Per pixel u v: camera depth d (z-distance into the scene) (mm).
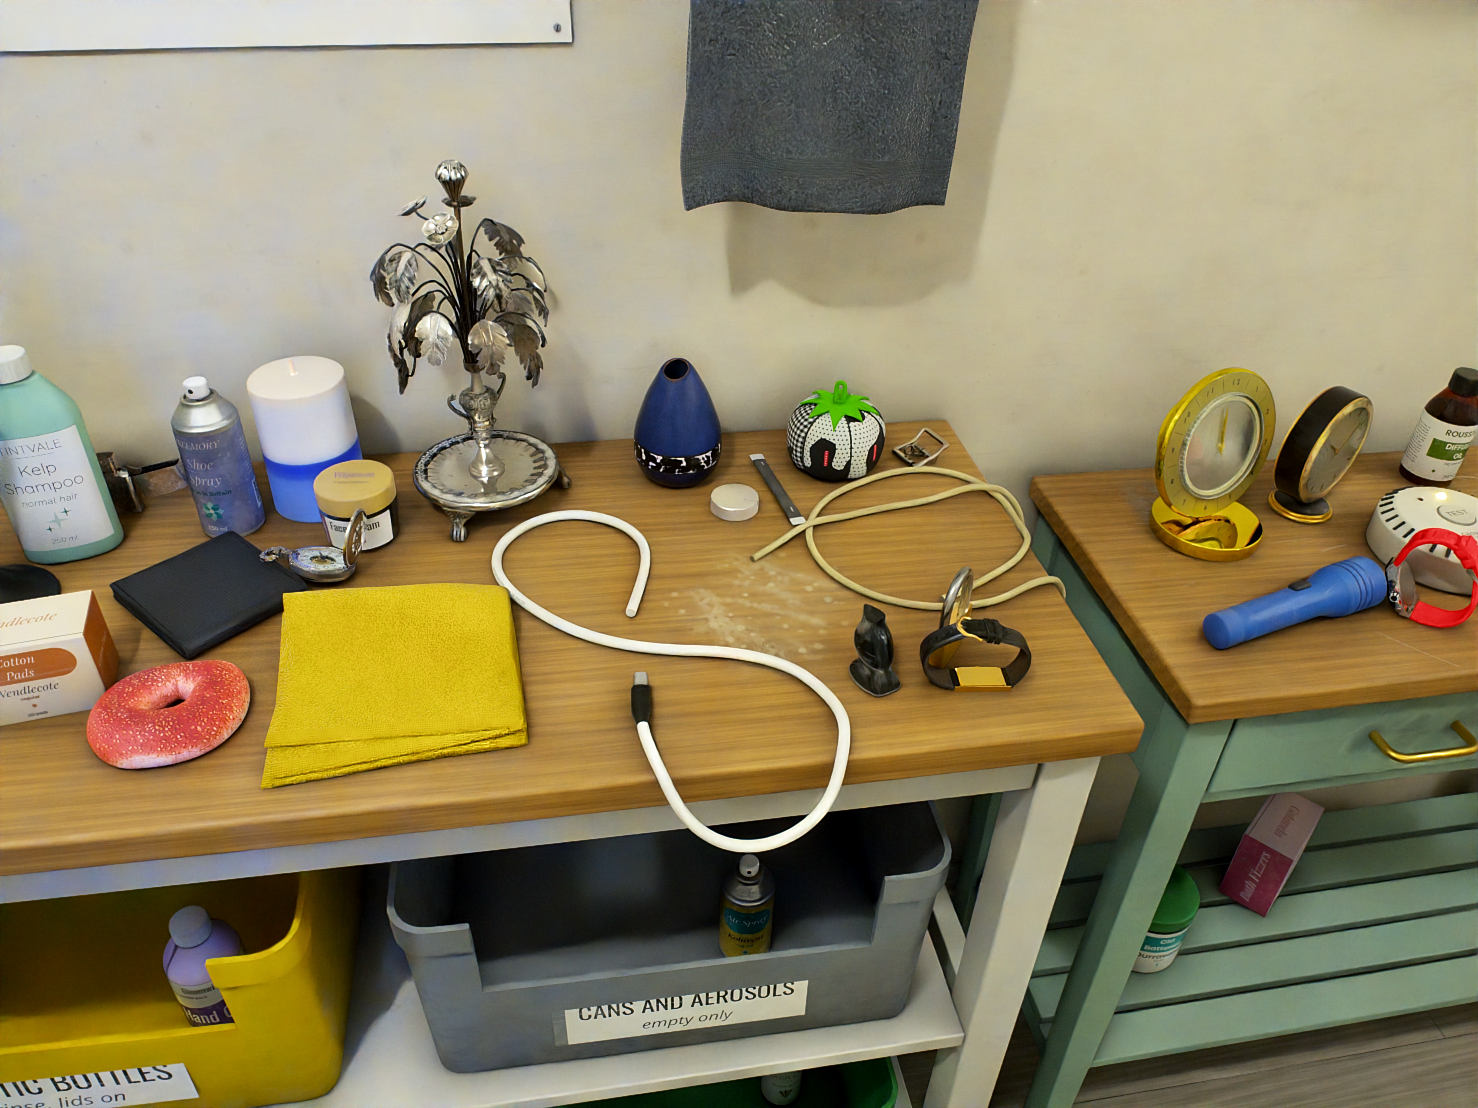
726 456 995
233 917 1031
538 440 948
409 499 925
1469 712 927
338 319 909
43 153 798
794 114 787
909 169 828
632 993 882
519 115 840
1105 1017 1127
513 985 855
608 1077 925
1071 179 946
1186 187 968
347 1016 955
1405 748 941
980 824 1359
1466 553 875
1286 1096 1365
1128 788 1458
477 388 866
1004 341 1028
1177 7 875
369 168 844
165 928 1018
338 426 864
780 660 762
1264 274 1033
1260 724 887
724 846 679
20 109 779
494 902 1054
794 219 925
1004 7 853
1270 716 883
